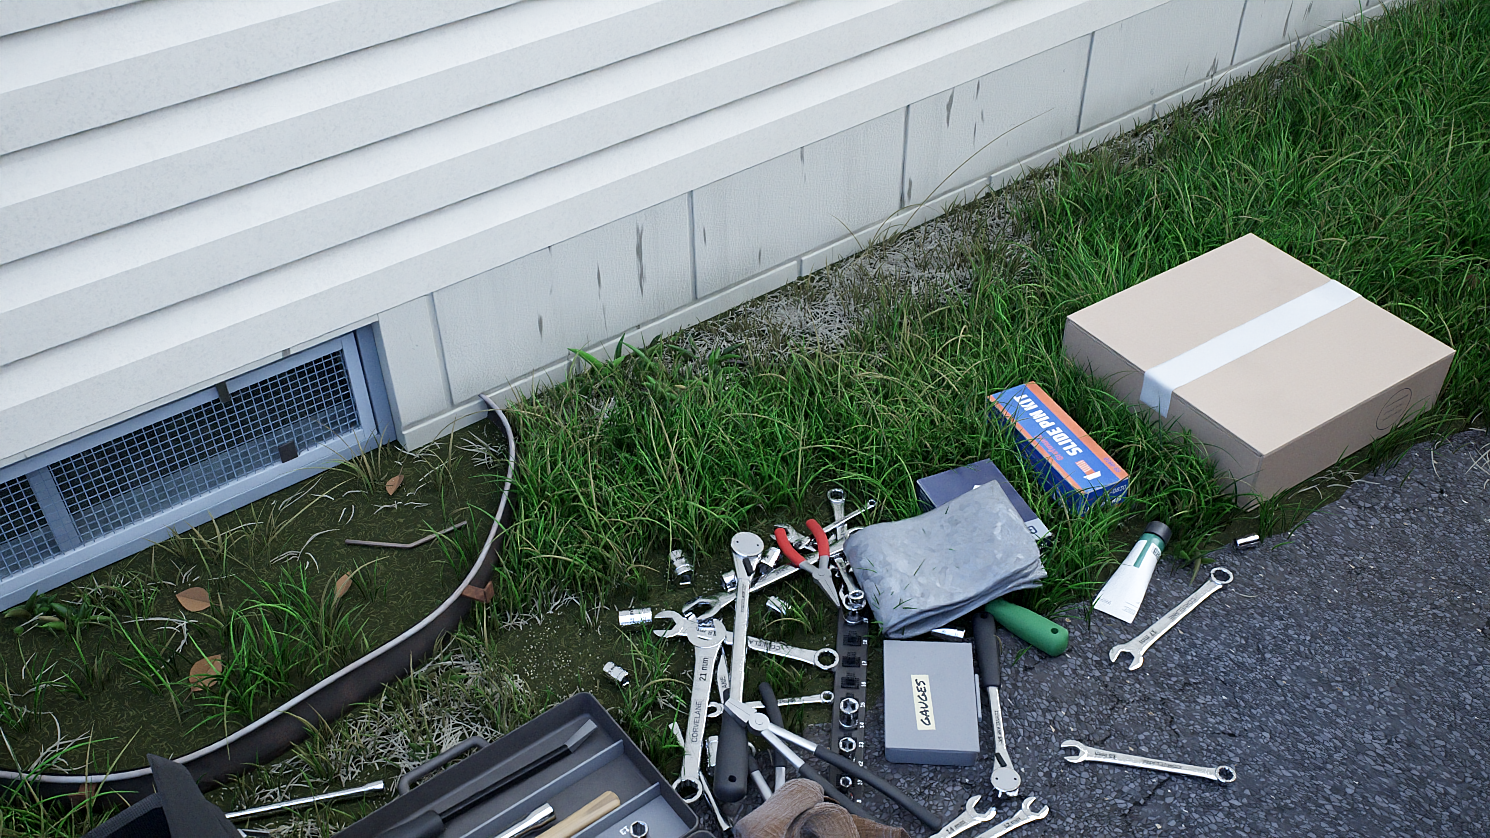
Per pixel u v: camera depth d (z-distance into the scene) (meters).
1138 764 1.543
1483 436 1.948
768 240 2.170
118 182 1.517
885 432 1.886
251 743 1.545
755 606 1.733
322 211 1.680
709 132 1.988
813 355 2.108
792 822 1.429
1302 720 1.593
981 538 1.688
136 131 1.510
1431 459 1.915
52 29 1.411
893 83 2.154
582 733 1.566
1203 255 2.110
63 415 1.619
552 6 1.735
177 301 1.629
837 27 2.024
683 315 2.143
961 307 2.194
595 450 1.917
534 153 1.820
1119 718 1.597
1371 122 2.486
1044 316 2.082
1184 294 2.036
